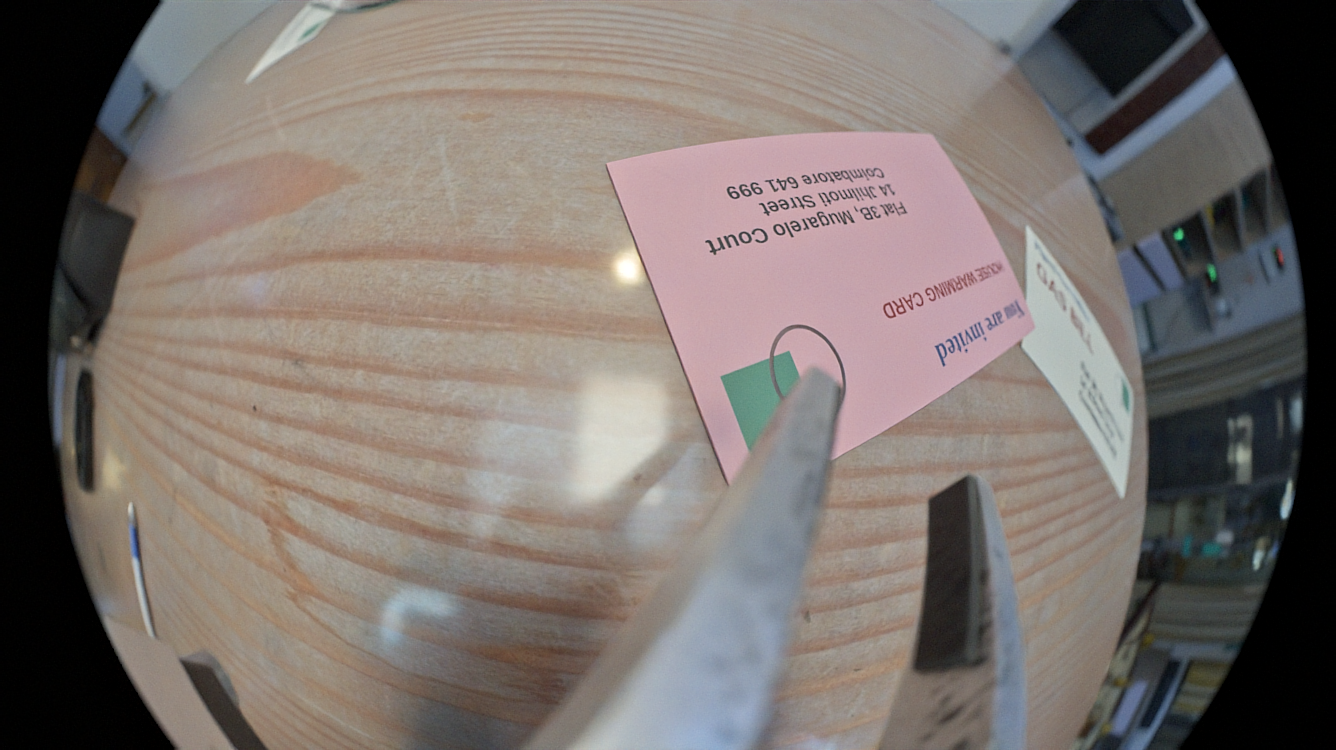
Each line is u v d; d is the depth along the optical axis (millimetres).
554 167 121
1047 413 134
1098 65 339
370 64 125
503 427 101
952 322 127
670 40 147
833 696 94
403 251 107
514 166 119
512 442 100
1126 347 173
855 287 123
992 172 168
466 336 104
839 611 101
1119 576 126
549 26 141
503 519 95
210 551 62
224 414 79
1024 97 239
